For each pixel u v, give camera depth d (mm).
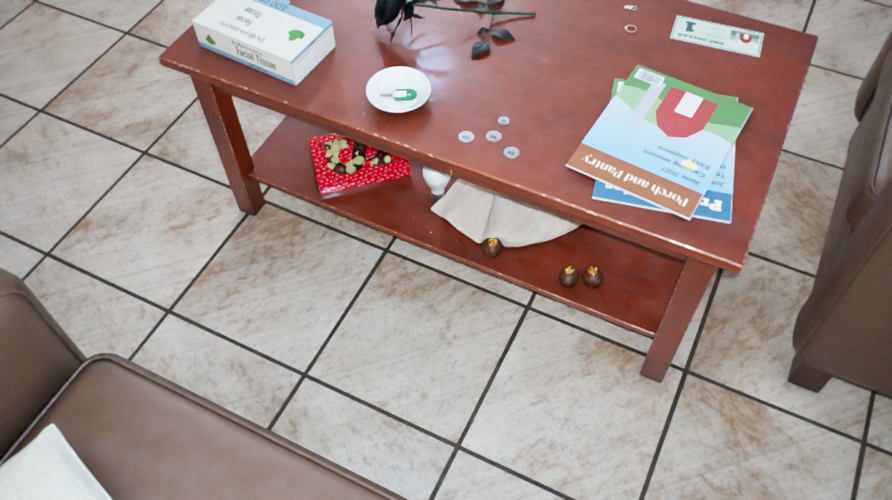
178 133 1920
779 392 1492
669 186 1186
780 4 2174
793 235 1708
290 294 1641
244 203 1736
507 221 1533
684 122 1264
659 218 1163
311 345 1569
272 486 971
